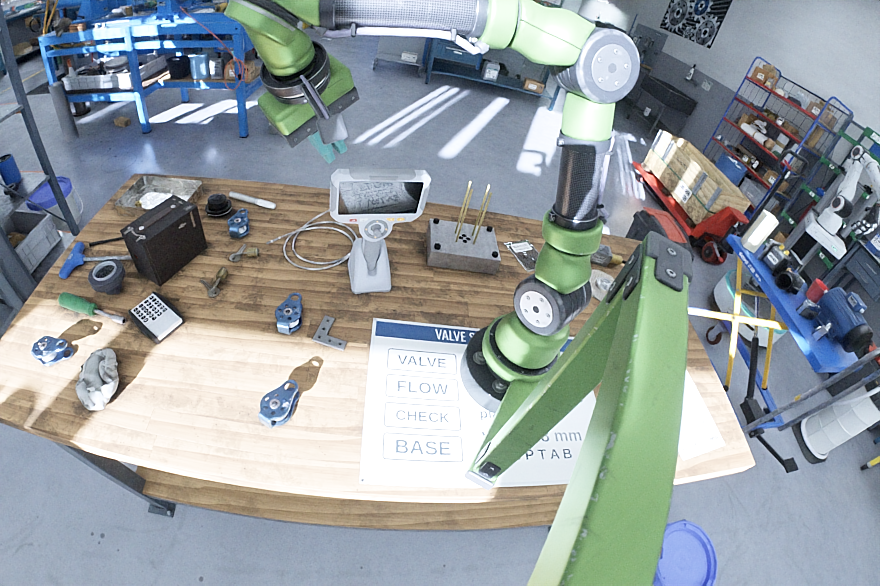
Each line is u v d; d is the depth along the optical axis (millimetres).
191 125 2798
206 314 637
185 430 489
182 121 2829
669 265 188
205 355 582
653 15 5770
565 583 80
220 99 3251
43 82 3247
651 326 154
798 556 1221
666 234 2007
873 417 1323
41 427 409
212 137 2700
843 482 1556
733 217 2754
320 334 661
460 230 828
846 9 2226
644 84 5224
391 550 1127
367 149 2946
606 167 401
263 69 323
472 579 1101
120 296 612
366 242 703
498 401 594
